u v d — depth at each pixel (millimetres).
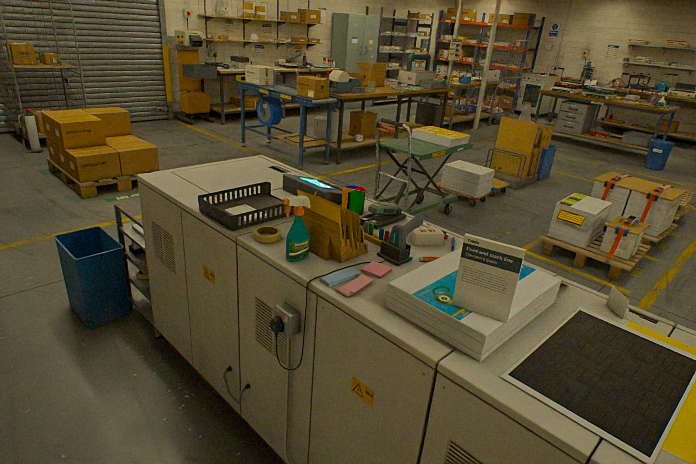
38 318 2802
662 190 4395
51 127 4701
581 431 1005
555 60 10763
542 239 4128
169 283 2309
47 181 4833
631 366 1215
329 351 1494
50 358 2504
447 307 1257
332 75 5963
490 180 5147
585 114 8085
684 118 9347
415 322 1315
